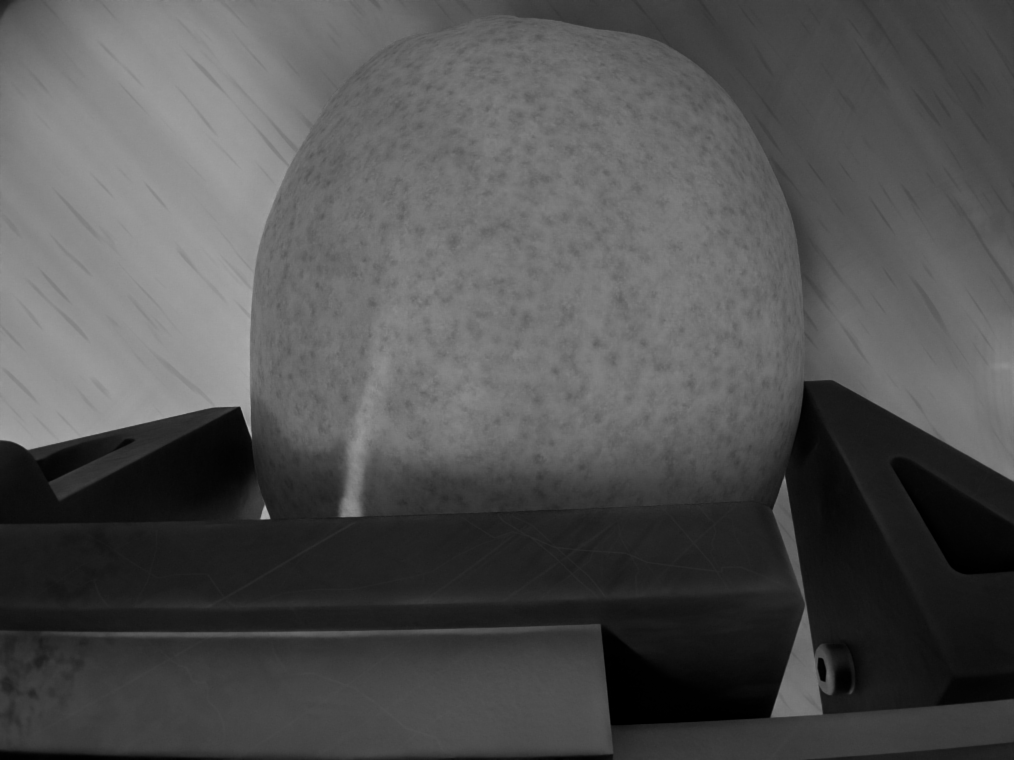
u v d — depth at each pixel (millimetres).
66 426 139
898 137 146
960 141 147
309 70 134
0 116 130
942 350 153
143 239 136
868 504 81
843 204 147
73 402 139
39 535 50
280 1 132
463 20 135
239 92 134
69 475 71
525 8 136
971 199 149
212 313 139
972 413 156
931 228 149
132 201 134
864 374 152
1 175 131
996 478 83
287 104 135
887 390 153
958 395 155
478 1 135
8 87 129
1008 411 157
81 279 136
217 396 141
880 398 153
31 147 131
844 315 150
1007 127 148
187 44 131
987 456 158
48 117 131
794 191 145
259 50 133
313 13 133
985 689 65
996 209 150
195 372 140
